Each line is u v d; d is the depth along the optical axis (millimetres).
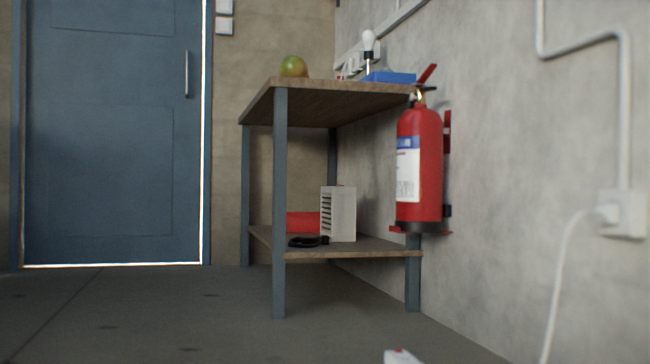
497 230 1448
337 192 2154
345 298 2128
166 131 2942
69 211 2827
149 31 2918
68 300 2024
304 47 3067
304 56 3067
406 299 1917
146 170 2918
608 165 1068
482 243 1521
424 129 1637
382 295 2193
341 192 2158
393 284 2175
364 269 2535
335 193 2152
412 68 2017
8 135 2705
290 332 1627
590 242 1113
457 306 1657
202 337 1561
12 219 2701
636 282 997
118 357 1373
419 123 1638
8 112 2705
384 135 2298
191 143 2978
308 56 3073
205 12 2922
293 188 3056
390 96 1936
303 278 2570
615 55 1054
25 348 1436
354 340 1552
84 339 1525
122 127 2888
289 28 3046
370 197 2464
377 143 2382
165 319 1762
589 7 1124
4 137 2701
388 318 1816
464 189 1625
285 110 1788
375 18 2429
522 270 1338
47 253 2806
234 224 2978
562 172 1199
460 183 1649
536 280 1284
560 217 1204
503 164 1425
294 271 2774
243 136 2888
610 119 1064
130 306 1940
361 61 2505
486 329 1495
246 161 2892
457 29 1680
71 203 2829
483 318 1511
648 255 972
